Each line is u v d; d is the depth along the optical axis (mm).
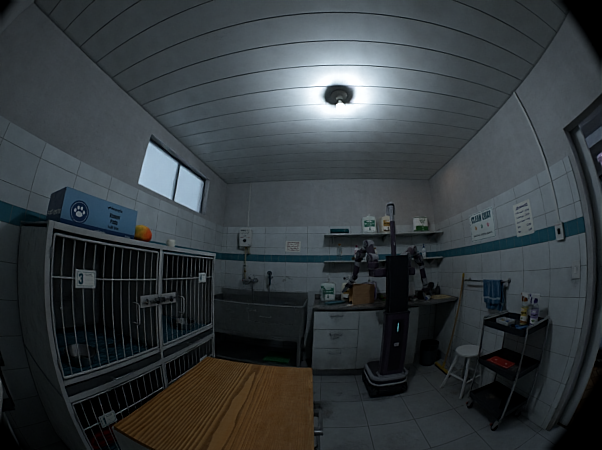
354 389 1678
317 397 1591
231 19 805
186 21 764
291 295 2764
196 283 1594
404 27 755
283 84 1347
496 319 1012
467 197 1843
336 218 2930
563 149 498
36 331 344
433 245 2594
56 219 542
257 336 2177
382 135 1887
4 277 363
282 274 2872
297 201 3075
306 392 719
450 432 678
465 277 1818
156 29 761
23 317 384
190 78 1222
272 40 971
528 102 722
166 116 1610
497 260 1308
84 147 942
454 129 1563
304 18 814
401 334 1583
